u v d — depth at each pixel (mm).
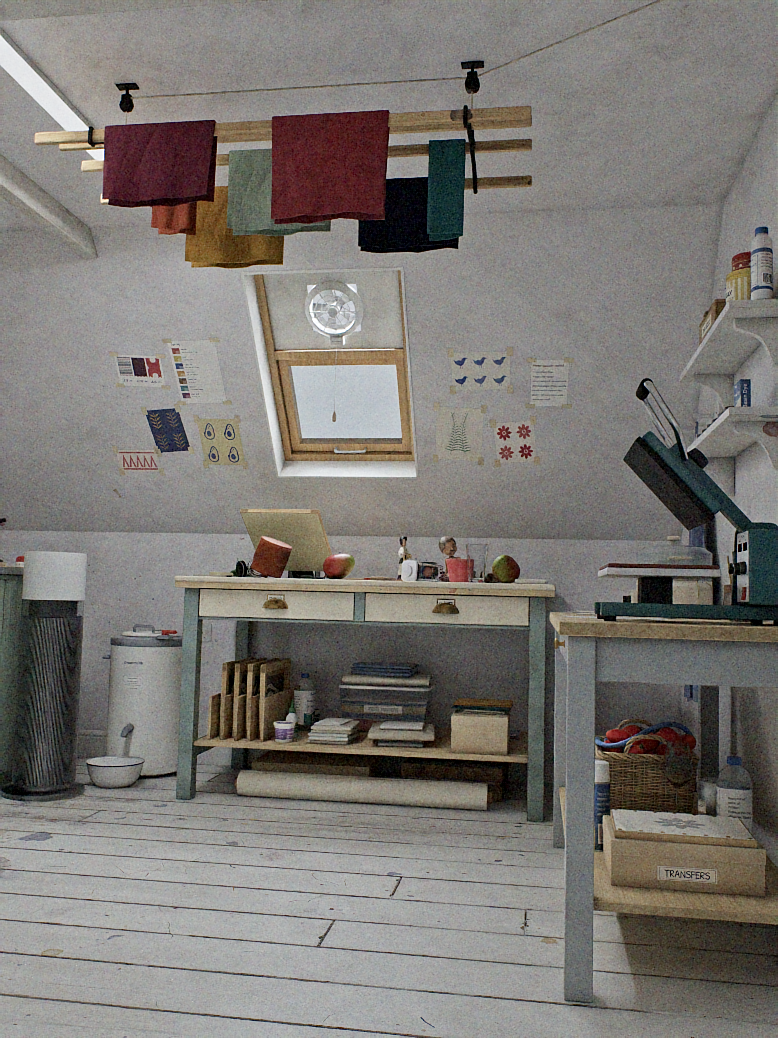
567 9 2262
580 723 1965
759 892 2008
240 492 4381
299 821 3381
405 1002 1901
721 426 2553
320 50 2459
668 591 2133
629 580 4227
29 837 3072
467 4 2252
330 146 2329
